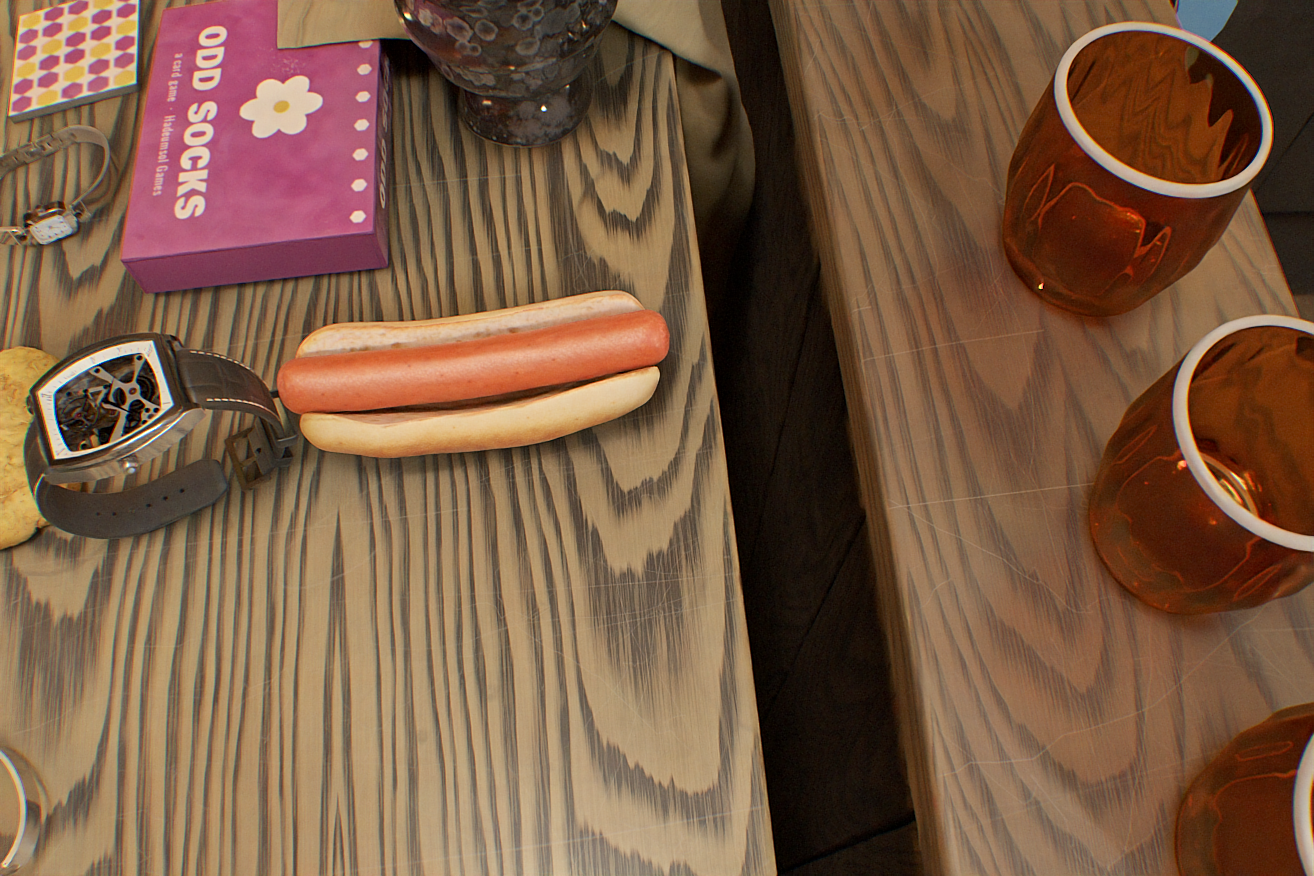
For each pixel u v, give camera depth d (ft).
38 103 1.456
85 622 1.187
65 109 1.469
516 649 1.170
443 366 1.167
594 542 1.214
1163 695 0.974
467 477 1.246
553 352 1.172
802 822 2.142
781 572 2.158
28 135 1.458
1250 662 0.984
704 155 1.636
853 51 1.266
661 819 1.101
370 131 1.323
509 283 1.342
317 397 1.153
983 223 1.170
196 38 1.394
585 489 1.238
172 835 1.099
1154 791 0.942
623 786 1.114
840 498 1.493
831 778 1.753
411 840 1.097
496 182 1.400
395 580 1.201
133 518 1.218
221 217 1.279
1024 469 1.061
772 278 1.902
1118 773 0.949
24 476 1.195
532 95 1.297
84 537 1.226
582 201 1.386
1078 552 1.028
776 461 2.090
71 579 1.207
